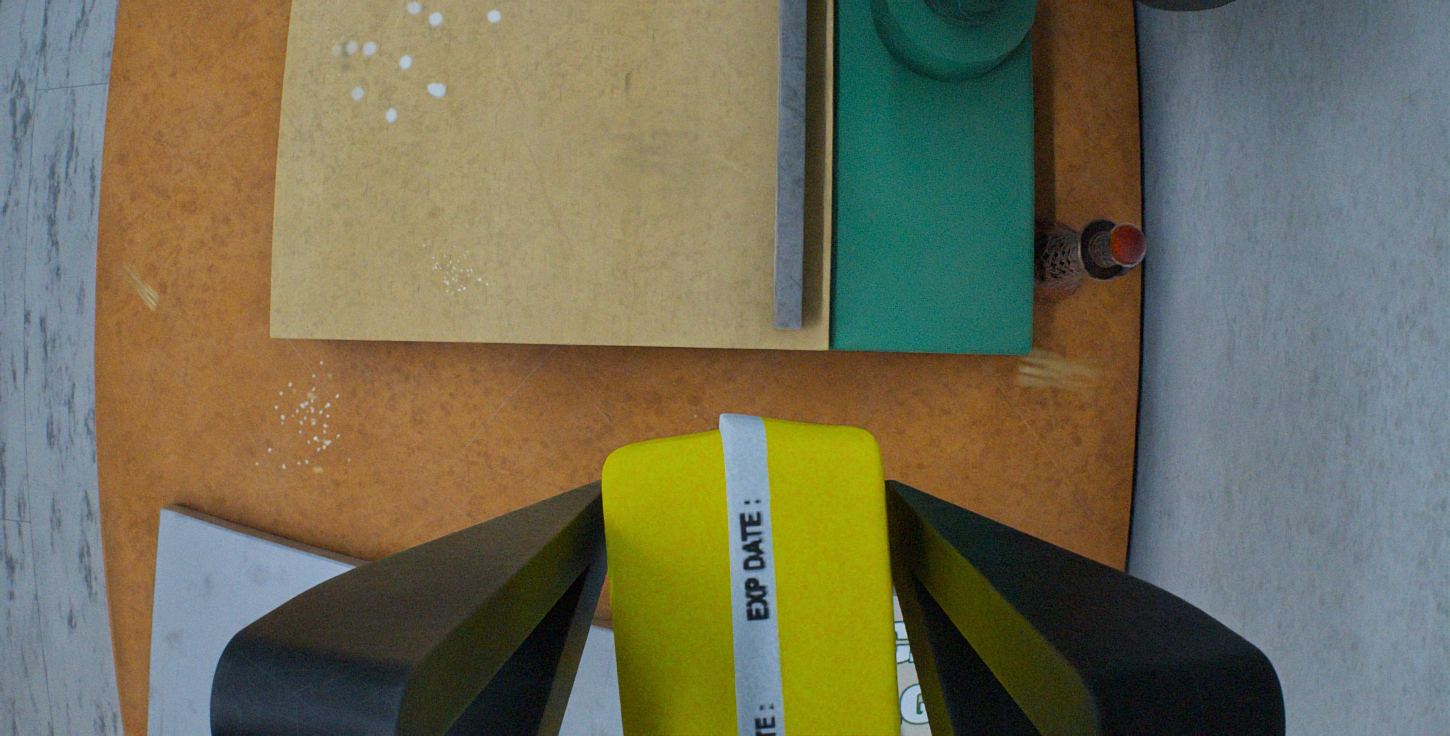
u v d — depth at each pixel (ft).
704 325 1.412
